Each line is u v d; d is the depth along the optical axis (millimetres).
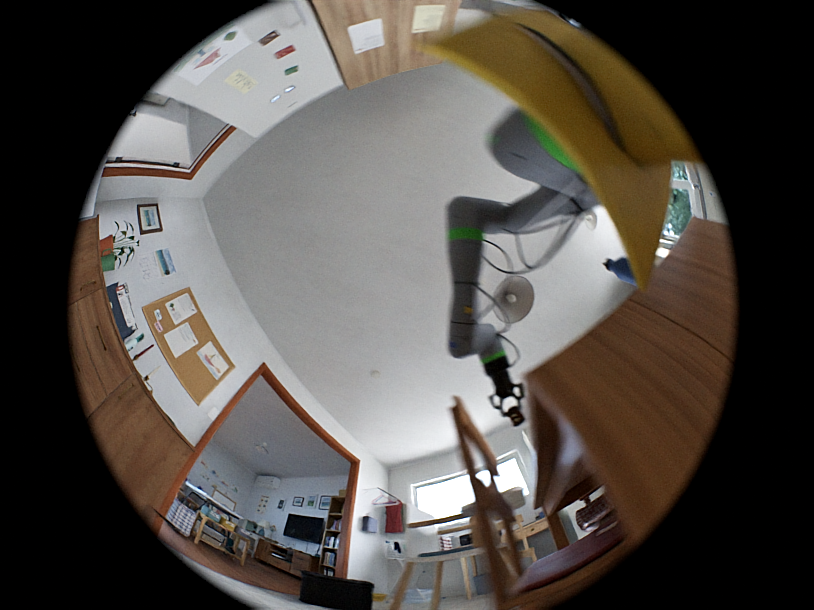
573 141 76
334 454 2830
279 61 332
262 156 1430
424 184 1634
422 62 859
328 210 1688
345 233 1765
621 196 85
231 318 1687
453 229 608
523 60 52
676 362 77
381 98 1299
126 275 524
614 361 153
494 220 590
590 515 312
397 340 2117
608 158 76
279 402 2430
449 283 1936
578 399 154
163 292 922
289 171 1527
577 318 2098
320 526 1940
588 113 63
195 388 981
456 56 59
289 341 2108
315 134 1410
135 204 526
